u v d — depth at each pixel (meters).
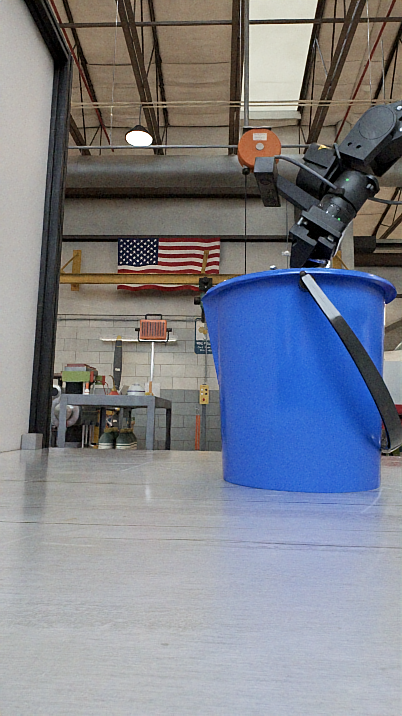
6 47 1.006
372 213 10.380
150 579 0.249
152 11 6.349
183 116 8.022
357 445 0.561
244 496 0.511
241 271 7.875
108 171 6.834
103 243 8.050
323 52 6.857
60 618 0.199
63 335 7.694
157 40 6.791
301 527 0.372
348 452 0.555
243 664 0.165
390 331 6.301
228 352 0.622
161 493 0.519
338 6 6.225
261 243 7.929
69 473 0.675
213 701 0.144
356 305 0.574
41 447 1.123
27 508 0.425
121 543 0.316
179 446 7.359
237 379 0.602
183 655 0.171
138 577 0.251
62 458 0.893
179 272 7.754
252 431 0.579
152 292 7.889
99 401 2.250
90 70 7.255
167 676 0.157
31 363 1.150
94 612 0.206
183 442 7.365
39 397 1.154
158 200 8.119
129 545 0.312
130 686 0.151
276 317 0.572
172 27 6.567
